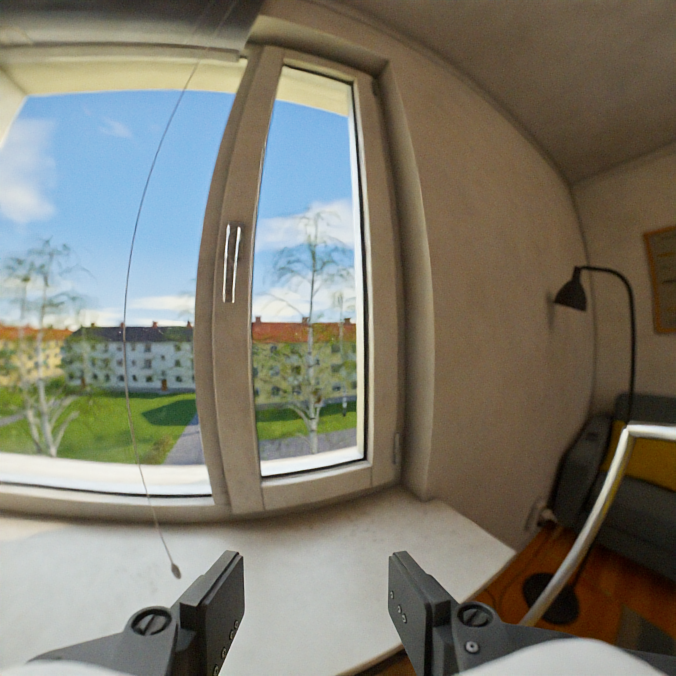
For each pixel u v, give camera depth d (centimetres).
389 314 46.2
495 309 51.0
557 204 90.4
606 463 64.8
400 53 47.6
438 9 36.2
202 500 34.0
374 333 44.8
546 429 67.7
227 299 30.7
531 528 65.1
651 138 48.3
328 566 25.7
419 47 51.5
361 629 14.9
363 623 15.7
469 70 58.5
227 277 30.4
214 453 34.6
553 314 70.1
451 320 44.0
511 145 70.7
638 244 77.0
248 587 20.3
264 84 37.0
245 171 36.1
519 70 50.6
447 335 43.4
